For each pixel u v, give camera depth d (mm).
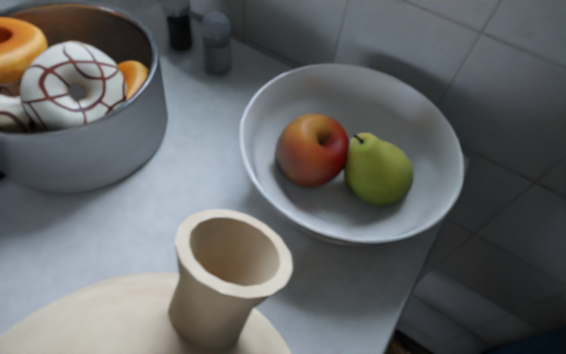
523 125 435
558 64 373
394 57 470
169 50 548
